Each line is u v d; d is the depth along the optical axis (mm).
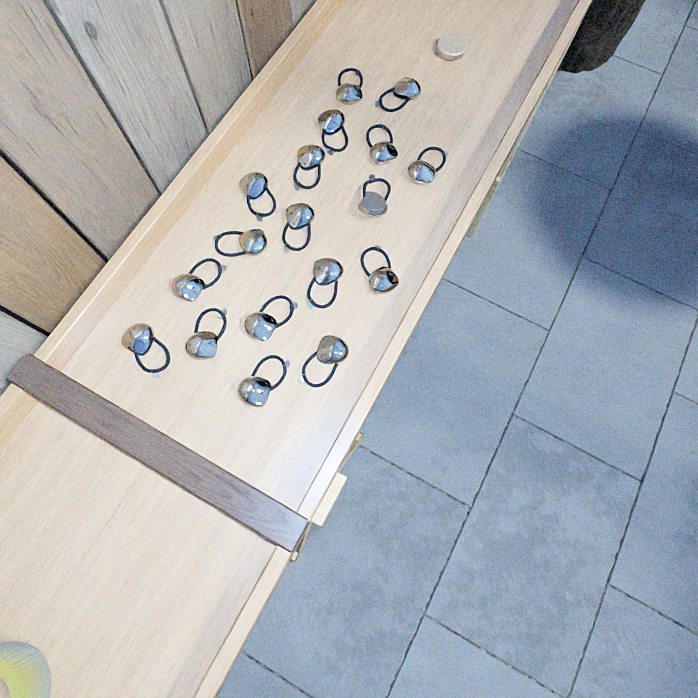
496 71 793
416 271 675
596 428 1361
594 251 1539
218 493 530
